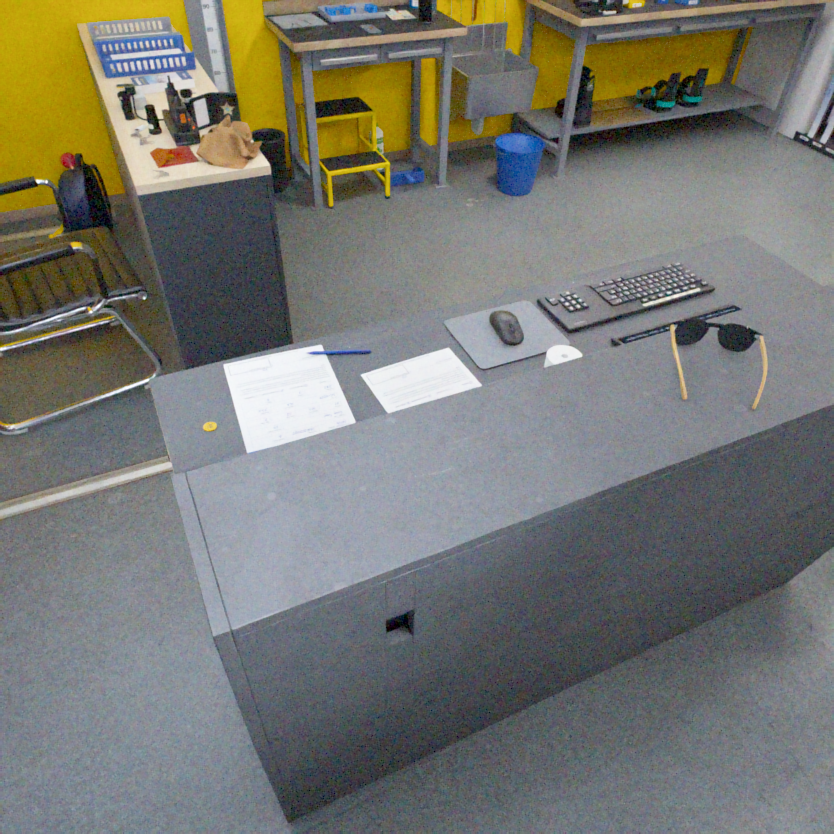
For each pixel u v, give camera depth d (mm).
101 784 1636
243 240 2235
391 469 914
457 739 1709
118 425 2506
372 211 3766
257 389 1376
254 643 775
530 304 1624
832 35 4297
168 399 1347
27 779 1639
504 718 1777
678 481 982
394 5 3663
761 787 1685
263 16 3444
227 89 3583
